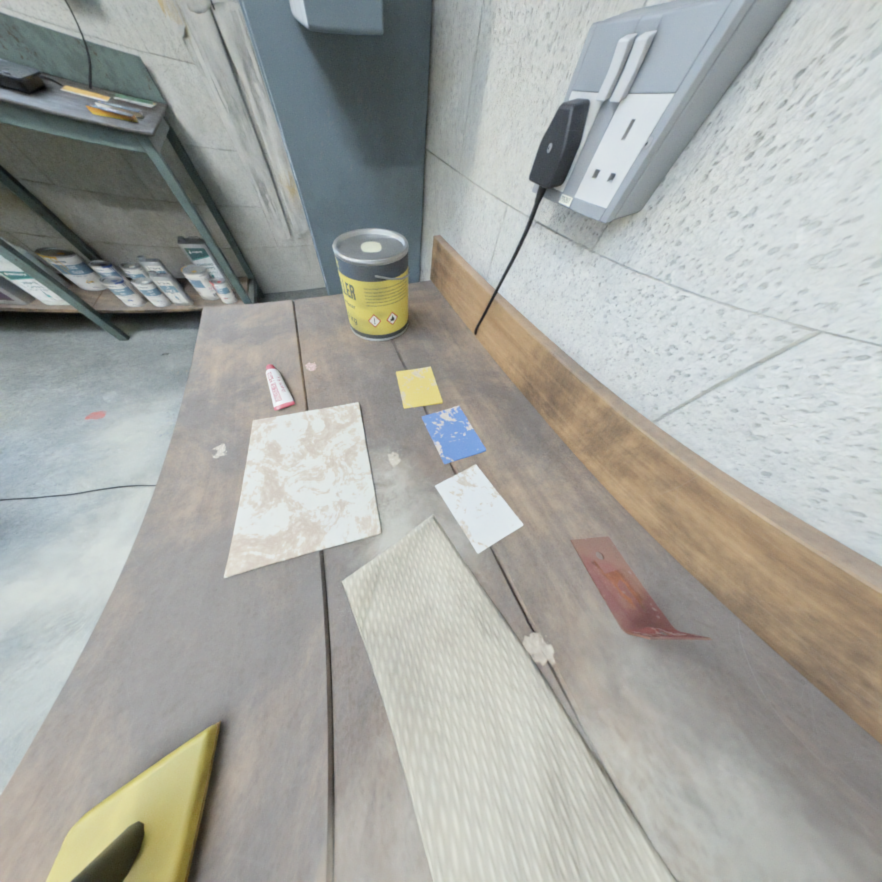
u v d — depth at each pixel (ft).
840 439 0.769
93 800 0.767
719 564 0.927
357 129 2.061
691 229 0.886
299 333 1.959
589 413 1.162
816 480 0.812
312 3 1.395
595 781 0.747
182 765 0.737
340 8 1.419
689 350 0.925
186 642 0.897
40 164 5.989
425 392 1.570
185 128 5.874
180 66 5.504
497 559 1.034
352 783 0.738
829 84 0.728
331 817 0.723
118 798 0.728
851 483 0.779
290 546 1.037
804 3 0.757
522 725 0.780
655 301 0.974
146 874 0.680
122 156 5.988
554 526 1.095
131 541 3.838
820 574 0.778
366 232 1.730
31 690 3.113
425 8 1.882
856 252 0.710
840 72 0.721
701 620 0.940
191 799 0.715
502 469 1.256
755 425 0.856
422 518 1.113
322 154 2.088
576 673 0.846
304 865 0.696
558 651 0.870
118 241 6.771
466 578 0.971
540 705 0.801
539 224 1.342
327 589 0.965
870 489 0.765
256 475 1.227
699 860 0.724
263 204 6.648
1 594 3.594
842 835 0.768
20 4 5.142
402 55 1.942
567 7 1.164
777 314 0.787
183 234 6.835
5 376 5.693
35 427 5.004
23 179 6.100
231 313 2.098
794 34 0.763
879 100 0.692
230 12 5.229
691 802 0.756
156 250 6.962
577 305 1.227
